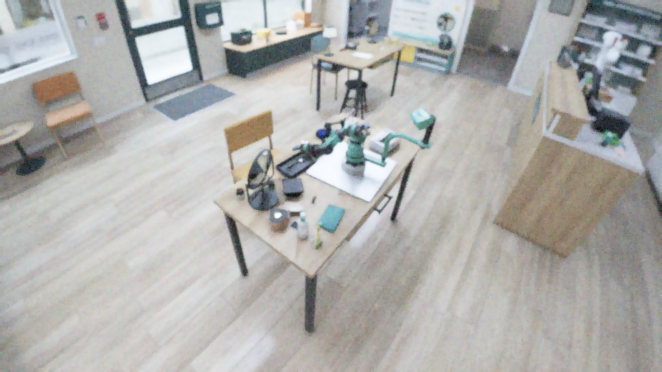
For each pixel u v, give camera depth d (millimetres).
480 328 1526
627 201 2300
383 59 3313
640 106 3228
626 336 1337
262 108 3800
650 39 2684
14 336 1399
